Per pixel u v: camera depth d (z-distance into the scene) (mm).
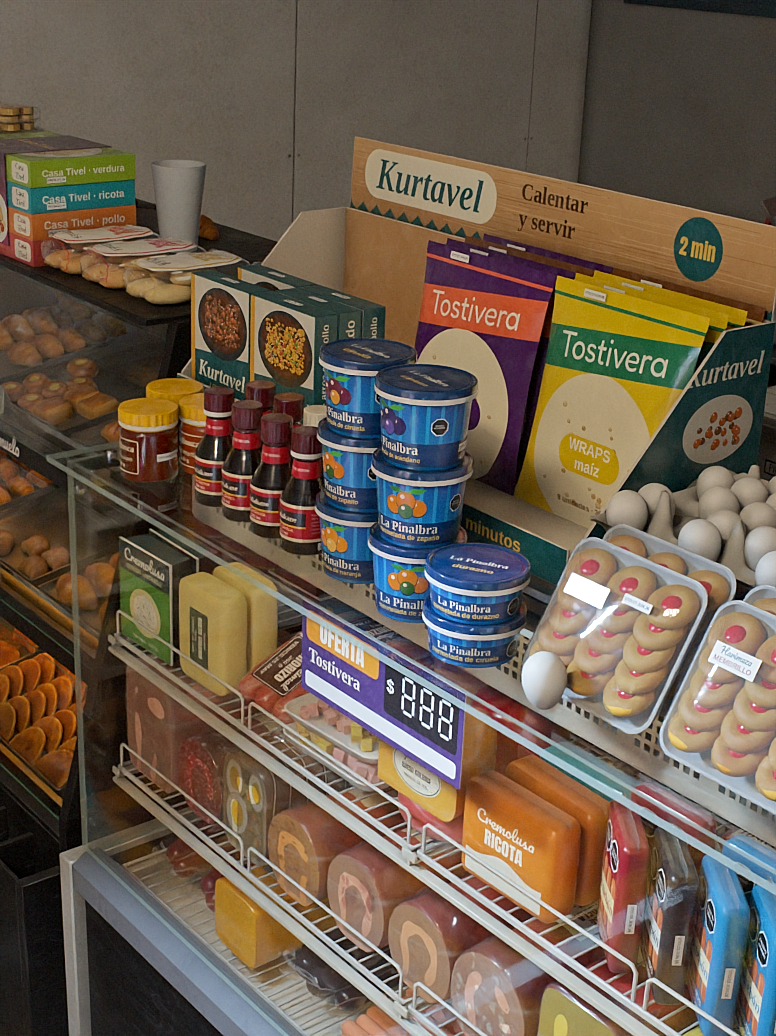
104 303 2274
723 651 1367
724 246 1774
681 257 1825
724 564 1532
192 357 2187
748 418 1760
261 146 3478
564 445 1827
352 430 1663
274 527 1831
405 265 2210
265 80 3430
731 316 1729
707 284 1802
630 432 1746
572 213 1950
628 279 1840
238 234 2783
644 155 3952
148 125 3281
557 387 1832
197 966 2078
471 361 1935
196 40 3290
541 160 4038
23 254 2490
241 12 3337
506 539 1710
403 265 2214
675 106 3841
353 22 3528
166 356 2245
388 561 1618
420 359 2014
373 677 1630
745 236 1749
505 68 3859
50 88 3114
